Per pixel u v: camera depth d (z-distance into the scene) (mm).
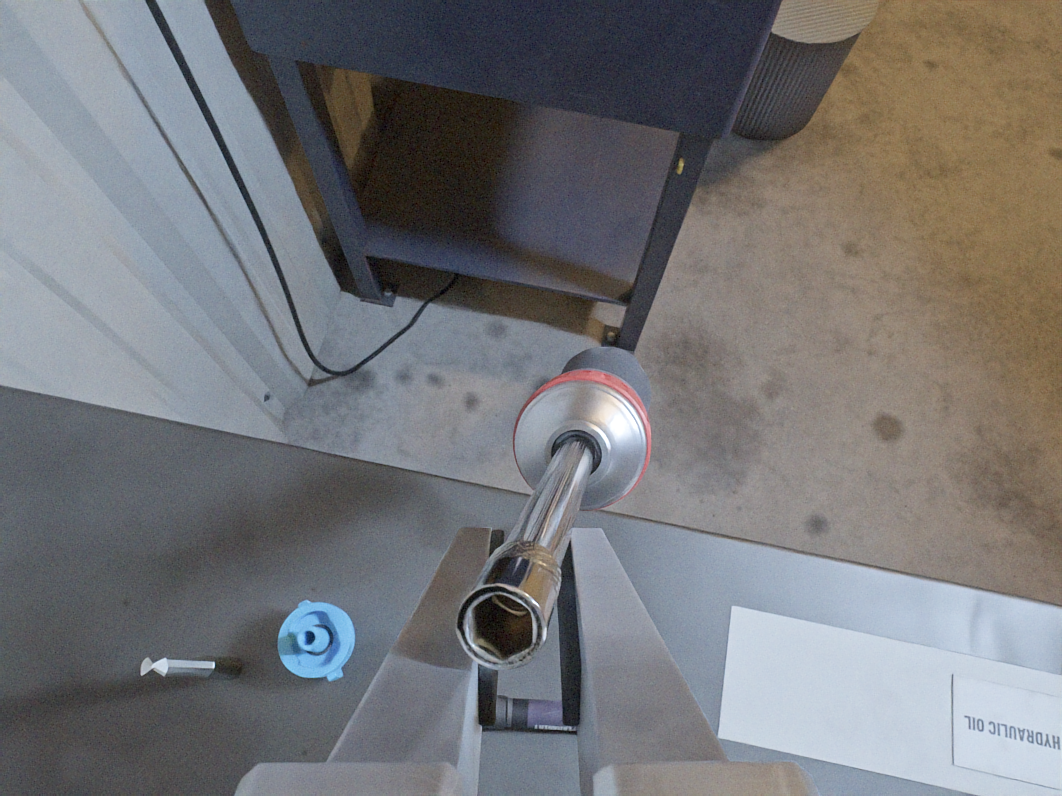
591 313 1407
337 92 1190
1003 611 372
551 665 353
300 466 382
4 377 622
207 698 341
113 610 353
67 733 334
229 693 342
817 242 1487
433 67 799
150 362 822
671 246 1042
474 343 1373
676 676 79
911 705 353
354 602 359
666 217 983
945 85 1652
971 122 1617
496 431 1314
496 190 1292
